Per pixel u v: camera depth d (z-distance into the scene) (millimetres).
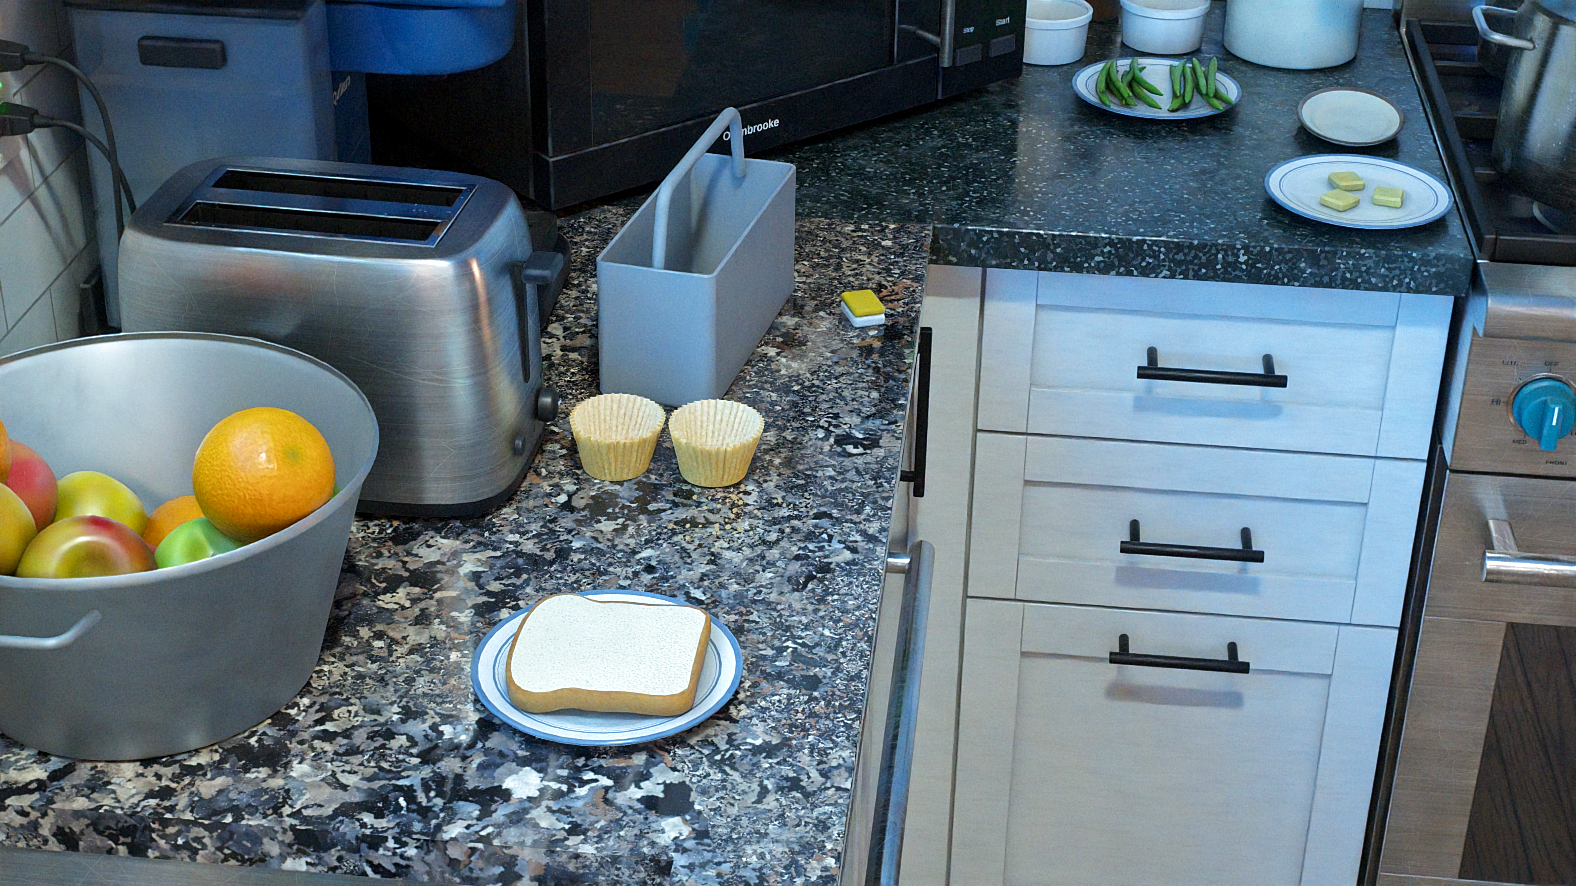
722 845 1303
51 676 1305
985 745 2344
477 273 1526
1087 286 2095
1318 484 2165
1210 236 2028
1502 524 2096
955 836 2402
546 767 1362
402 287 1513
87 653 1290
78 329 1795
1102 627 2264
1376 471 2152
